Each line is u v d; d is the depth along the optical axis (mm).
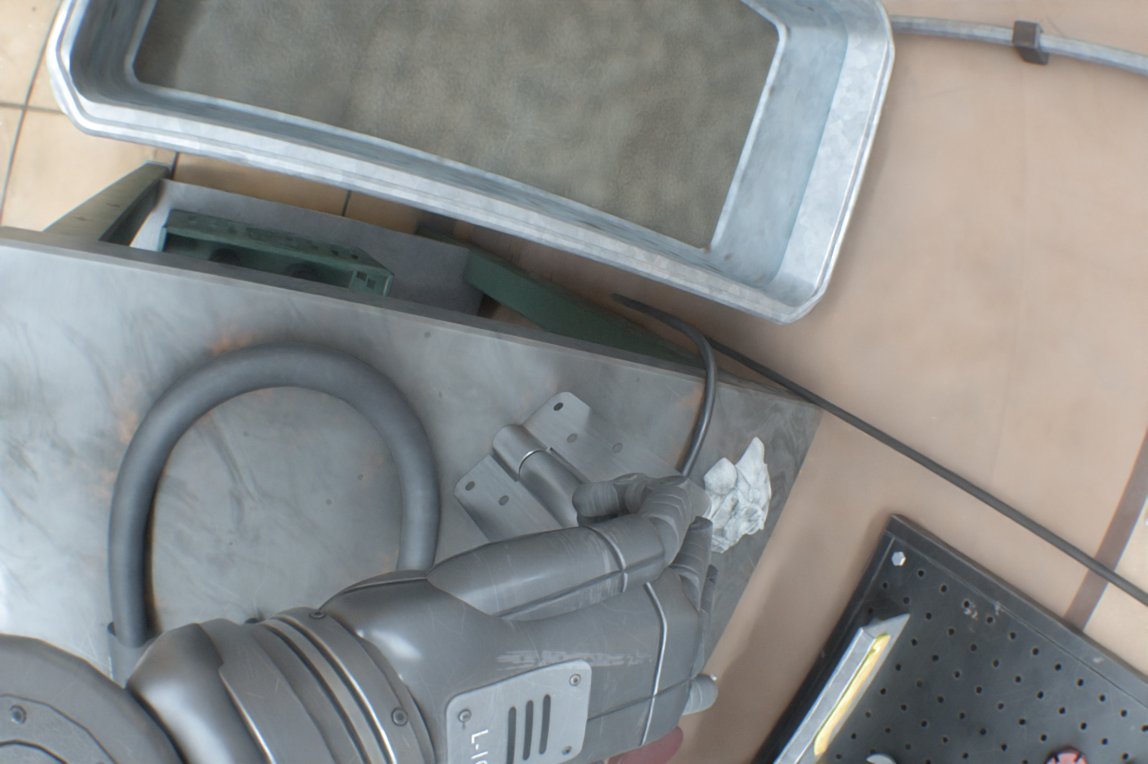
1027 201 431
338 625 133
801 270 555
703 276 473
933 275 507
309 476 344
